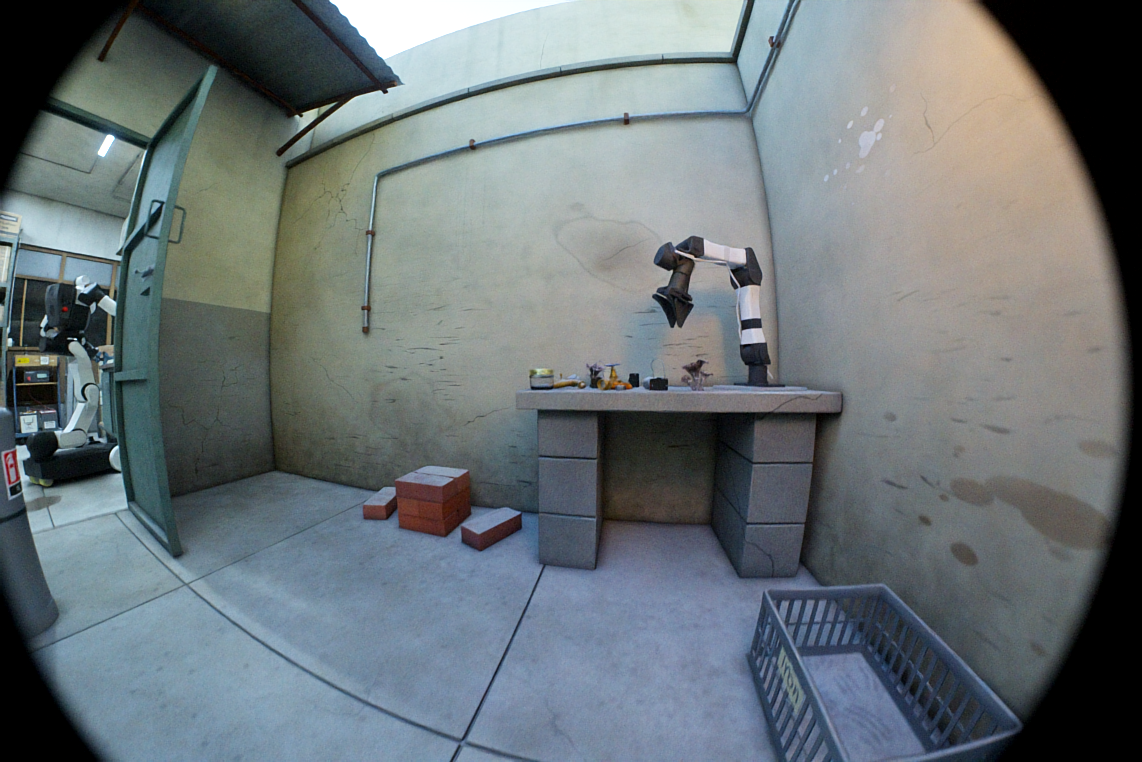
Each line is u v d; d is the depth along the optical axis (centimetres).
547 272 137.1
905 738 26.3
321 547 102.2
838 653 50.2
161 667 36.7
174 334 123.1
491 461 146.8
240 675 43.5
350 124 181.8
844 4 39.5
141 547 73.7
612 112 126.5
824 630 58.8
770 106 92.6
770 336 116.6
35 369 163.5
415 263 152.8
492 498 147.6
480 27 155.9
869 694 37.9
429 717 45.3
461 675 56.3
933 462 43.1
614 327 131.3
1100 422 13.2
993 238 27.4
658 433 128.8
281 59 115.9
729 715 43.3
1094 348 13.9
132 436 90.8
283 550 95.9
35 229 138.7
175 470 122.7
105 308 123.5
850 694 39.6
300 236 174.3
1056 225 16.5
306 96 151.8
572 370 136.2
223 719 32.7
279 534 106.6
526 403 96.3
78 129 103.3
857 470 67.1
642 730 43.2
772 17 70.3
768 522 84.4
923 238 42.7
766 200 113.6
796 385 101.5
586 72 128.0
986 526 29.4
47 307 92.9
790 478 82.5
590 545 97.4
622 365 131.2
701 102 116.6
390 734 40.3
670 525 127.3
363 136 160.7
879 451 59.4
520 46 150.3
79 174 144.7
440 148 147.8
